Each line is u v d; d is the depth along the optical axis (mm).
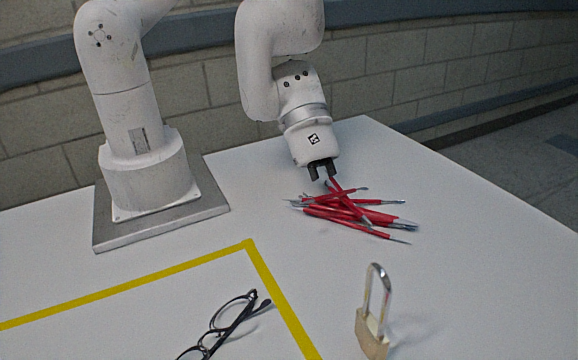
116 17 367
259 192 532
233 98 1450
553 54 2372
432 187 514
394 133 684
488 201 475
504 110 2396
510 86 2295
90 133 1257
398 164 579
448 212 461
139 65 408
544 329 298
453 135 2247
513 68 2217
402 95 1873
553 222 425
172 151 474
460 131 2262
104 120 424
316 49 1511
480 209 461
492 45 2012
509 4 1874
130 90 408
